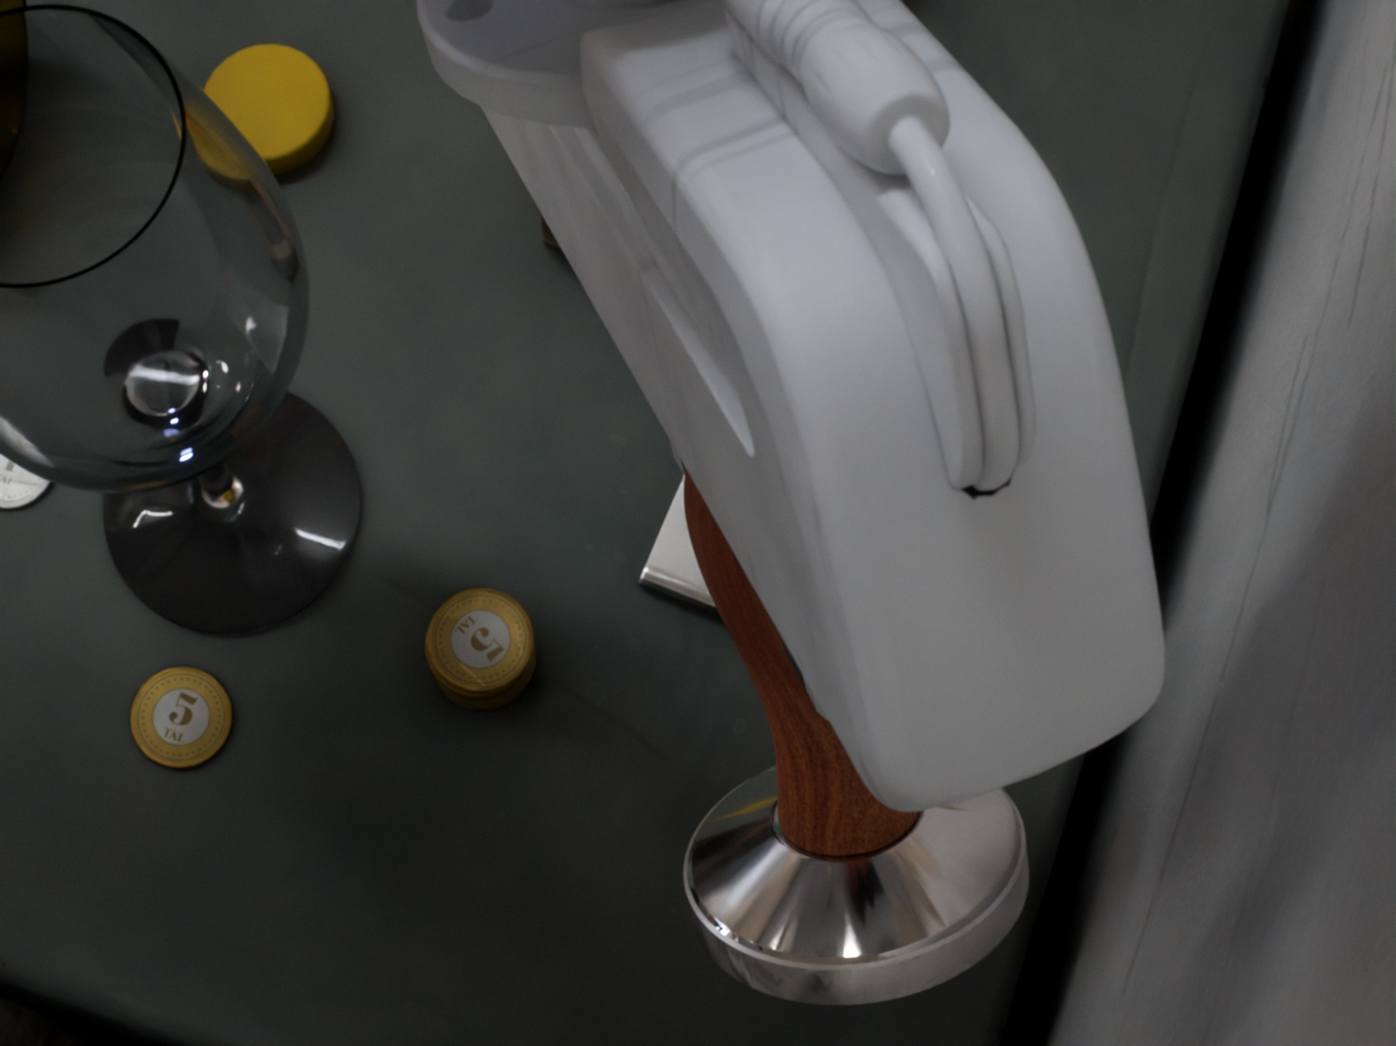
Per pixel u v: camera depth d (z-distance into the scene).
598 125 0.286
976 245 0.223
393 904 0.620
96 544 0.646
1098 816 0.676
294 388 0.659
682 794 0.630
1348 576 0.435
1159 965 0.502
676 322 0.291
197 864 0.622
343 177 0.677
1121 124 0.686
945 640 0.255
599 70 0.276
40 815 0.625
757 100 0.259
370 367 0.661
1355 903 0.353
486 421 0.657
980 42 0.693
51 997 0.616
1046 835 0.629
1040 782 0.632
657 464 0.655
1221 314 0.756
